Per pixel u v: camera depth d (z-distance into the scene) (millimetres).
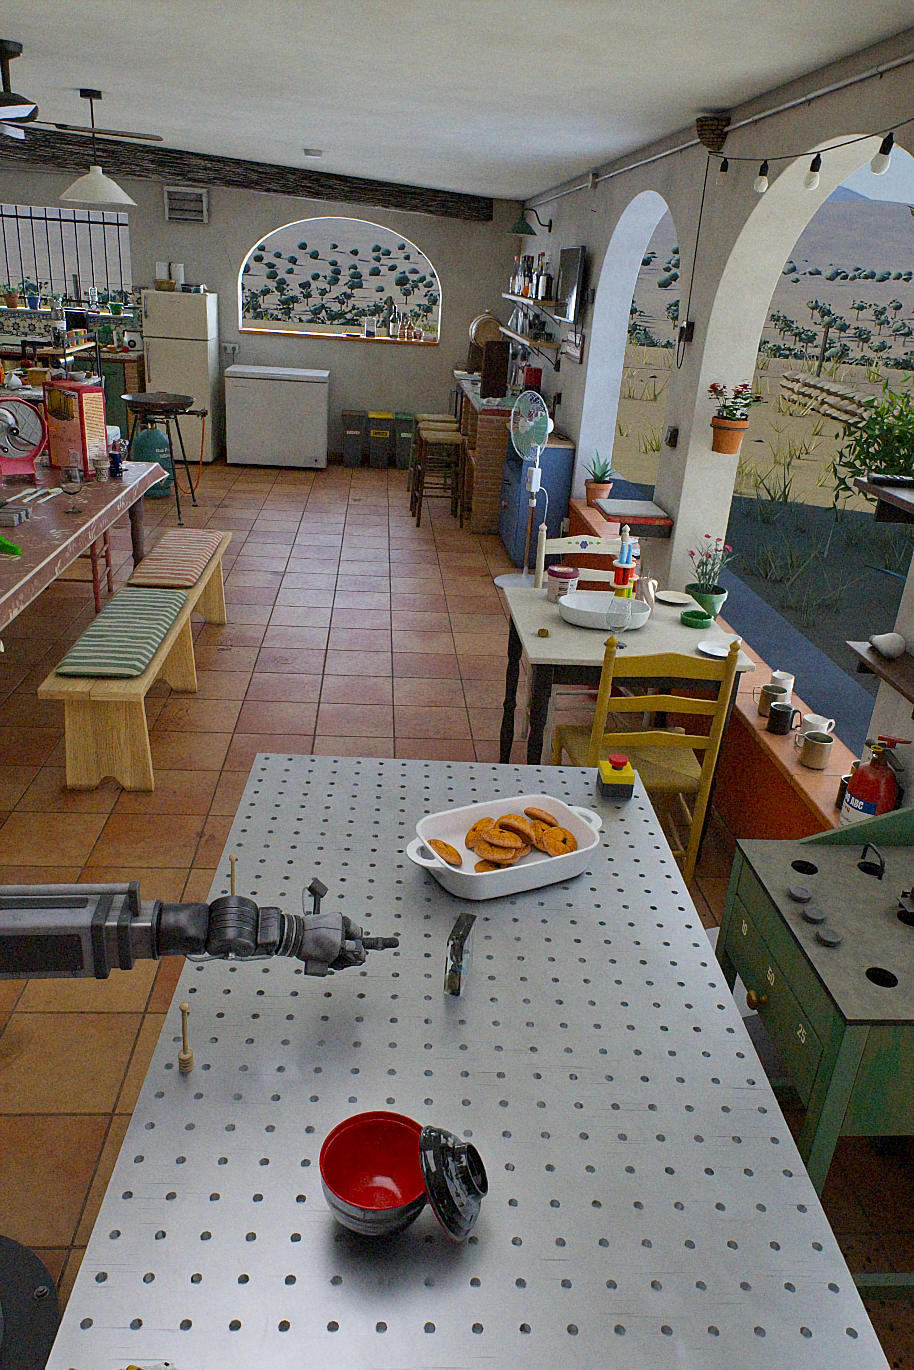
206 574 4428
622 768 2146
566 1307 1072
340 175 7561
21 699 4142
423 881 1797
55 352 6301
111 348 8549
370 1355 1010
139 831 3267
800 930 1659
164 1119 1267
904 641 2232
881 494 2077
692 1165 1256
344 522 7337
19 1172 2044
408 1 2479
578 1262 1122
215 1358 997
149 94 4288
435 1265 1107
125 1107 2217
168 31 3020
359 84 3680
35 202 8558
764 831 3091
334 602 5598
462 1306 1065
